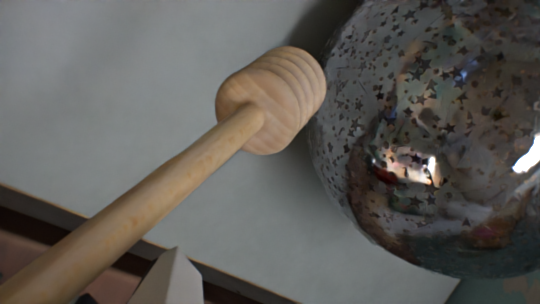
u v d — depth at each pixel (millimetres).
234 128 103
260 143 119
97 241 68
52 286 61
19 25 213
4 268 244
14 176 231
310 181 309
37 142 231
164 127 255
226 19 251
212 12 246
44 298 60
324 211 323
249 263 309
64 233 274
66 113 232
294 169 301
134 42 235
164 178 83
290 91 114
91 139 241
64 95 229
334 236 334
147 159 257
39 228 262
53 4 215
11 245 241
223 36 253
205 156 92
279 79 114
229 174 282
